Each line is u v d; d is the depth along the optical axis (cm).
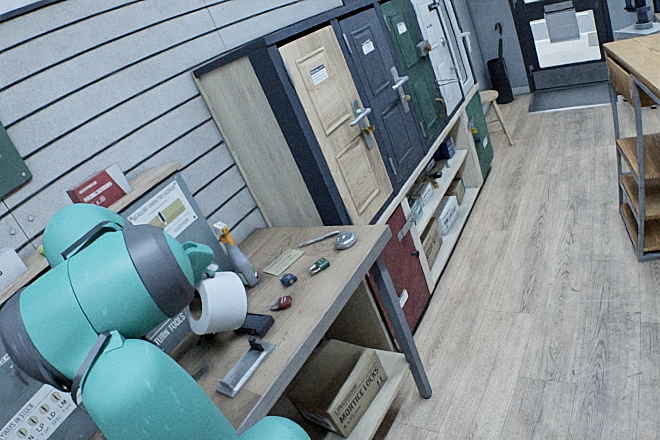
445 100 230.4
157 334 111.4
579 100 359.3
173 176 117.2
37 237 102.4
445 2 250.7
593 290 175.0
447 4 250.8
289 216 163.9
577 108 347.2
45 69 103.5
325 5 207.5
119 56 121.3
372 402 146.6
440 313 207.3
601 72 370.6
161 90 134.2
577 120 326.9
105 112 119.4
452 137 267.3
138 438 32.8
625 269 175.5
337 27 149.1
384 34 177.6
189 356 109.5
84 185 98.9
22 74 97.5
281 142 142.7
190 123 143.8
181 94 140.6
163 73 134.5
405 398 171.2
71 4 107.0
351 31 156.4
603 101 337.6
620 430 117.1
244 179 162.6
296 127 133.3
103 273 36.3
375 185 165.7
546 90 414.2
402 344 151.4
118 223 45.0
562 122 334.8
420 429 154.9
